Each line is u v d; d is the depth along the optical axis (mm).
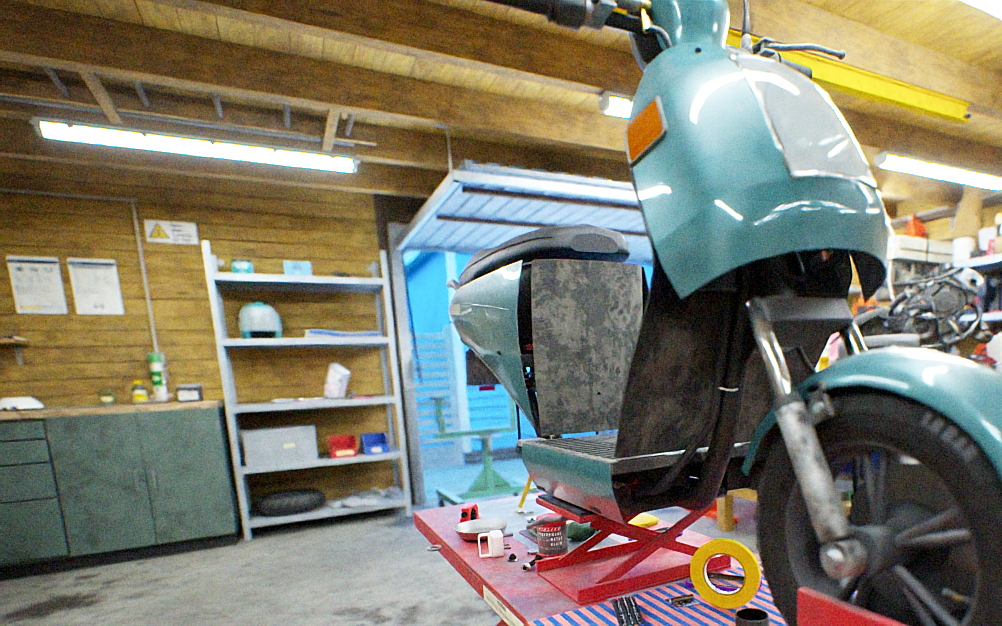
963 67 2786
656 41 1039
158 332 3715
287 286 4006
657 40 1040
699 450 1052
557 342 1332
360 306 4267
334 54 2491
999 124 3587
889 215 5284
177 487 3410
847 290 989
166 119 2707
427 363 6126
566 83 2480
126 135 2693
